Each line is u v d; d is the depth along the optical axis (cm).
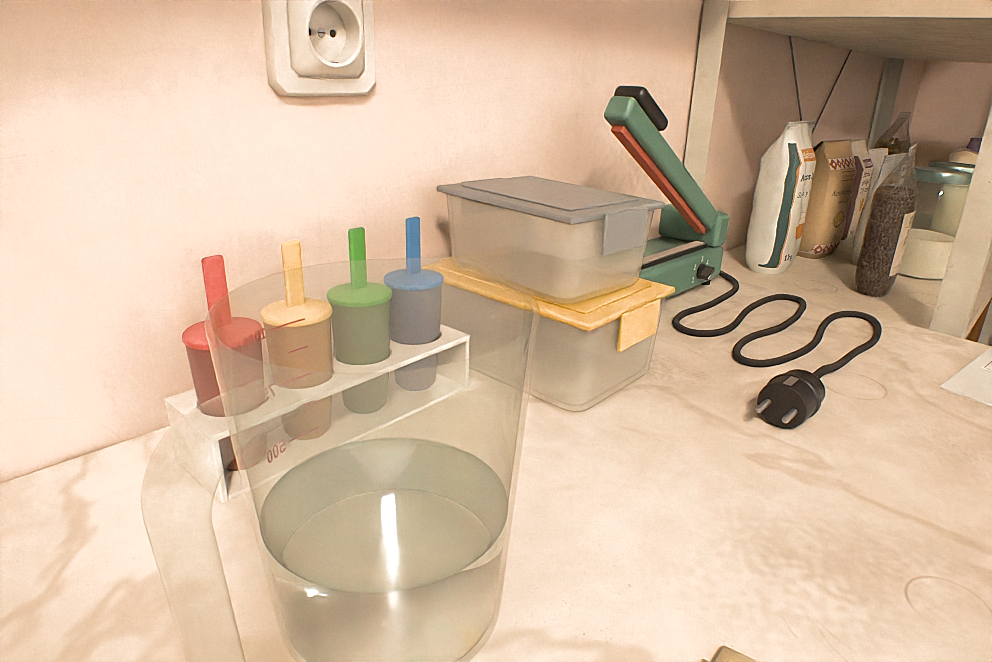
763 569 31.3
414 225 43.7
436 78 50.3
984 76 152.1
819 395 43.8
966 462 40.6
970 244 61.8
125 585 28.8
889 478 38.8
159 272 39.2
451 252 57.1
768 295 72.1
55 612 27.0
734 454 41.0
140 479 36.4
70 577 29.0
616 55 66.0
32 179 32.9
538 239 65.4
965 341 60.8
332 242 47.8
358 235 40.3
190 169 38.8
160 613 27.4
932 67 159.5
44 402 36.4
